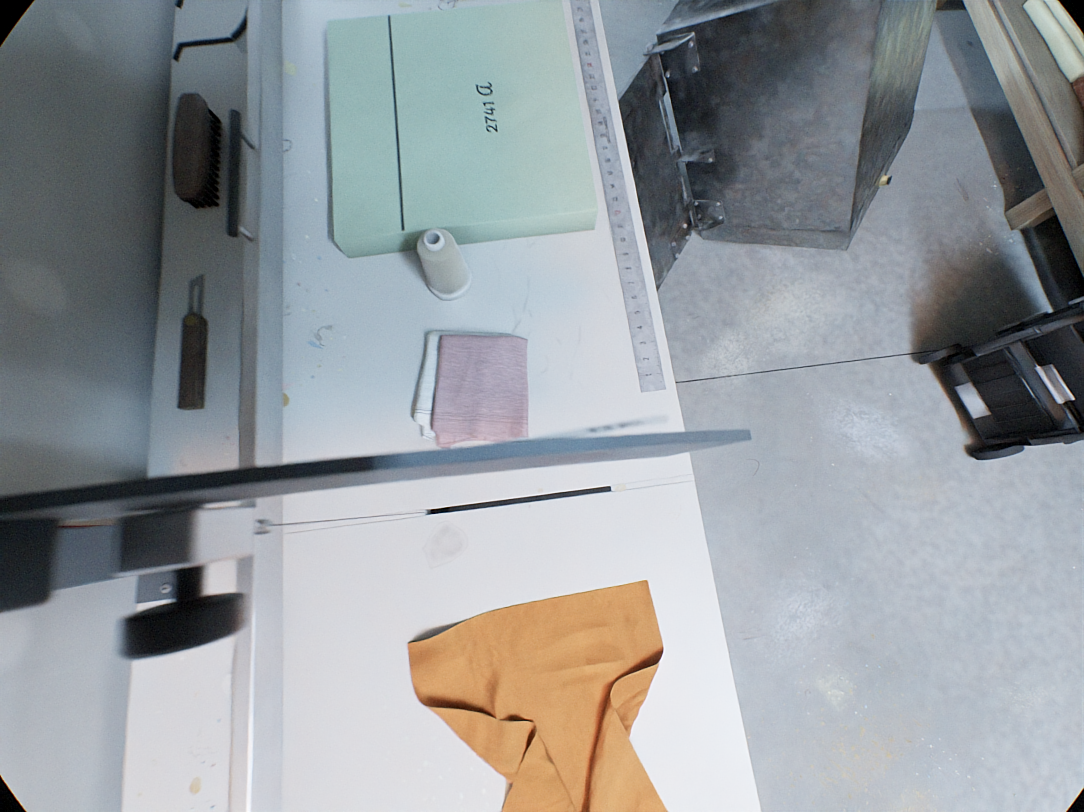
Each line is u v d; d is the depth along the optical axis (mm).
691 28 1066
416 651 556
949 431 1516
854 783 1292
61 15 587
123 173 661
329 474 150
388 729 544
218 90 752
